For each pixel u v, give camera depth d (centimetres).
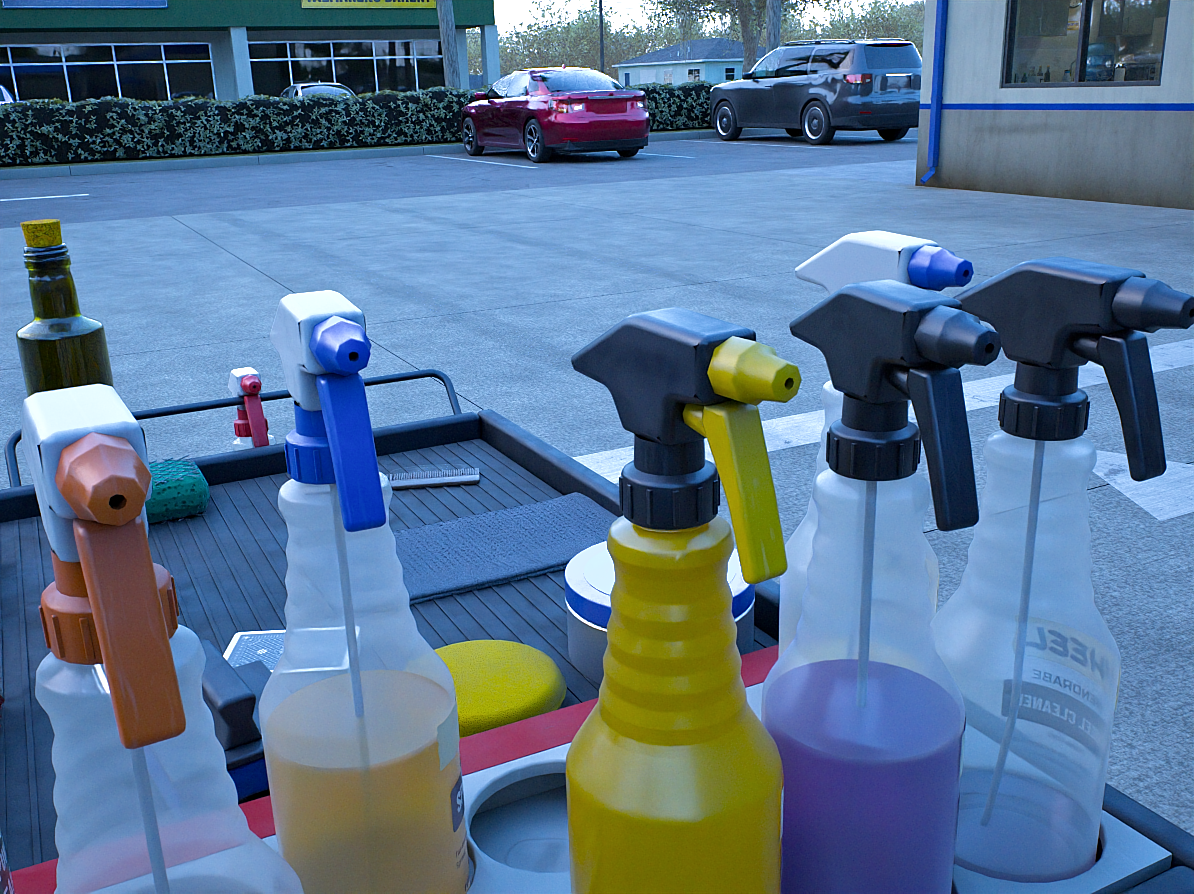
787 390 34.5
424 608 86.3
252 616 85.9
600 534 97.6
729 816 40.9
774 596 80.7
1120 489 325.2
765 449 37.0
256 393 122.4
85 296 703.3
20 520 107.3
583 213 1068.1
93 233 1035.8
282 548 98.3
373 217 1092.4
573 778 43.1
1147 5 1249.3
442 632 82.2
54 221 80.3
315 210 1175.4
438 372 132.0
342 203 1240.3
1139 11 1246.0
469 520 102.1
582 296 649.5
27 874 54.0
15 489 107.9
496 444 125.2
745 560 36.7
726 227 932.9
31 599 90.1
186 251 894.1
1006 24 1088.8
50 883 53.3
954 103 1161.2
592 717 44.0
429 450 124.1
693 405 38.0
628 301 630.1
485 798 59.8
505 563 92.2
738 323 564.0
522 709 67.7
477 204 1182.6
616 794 41.3
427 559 93.8
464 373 482.6
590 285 684.2
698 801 40.7
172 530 103.2
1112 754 200.1
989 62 1111.9
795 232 889.1
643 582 40.2
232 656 76.0
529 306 625.0
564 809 62.5
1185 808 184.9
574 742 44.6
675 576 39.7
